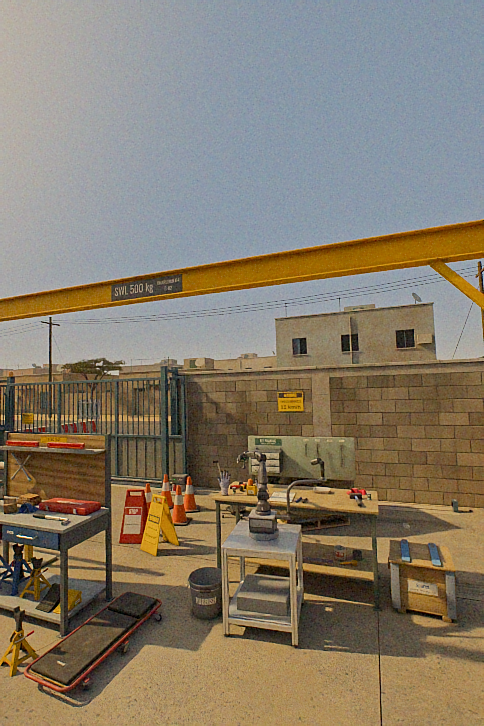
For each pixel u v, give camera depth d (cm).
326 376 604.4
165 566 371.8
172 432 691.0
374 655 239.6
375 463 570.0
